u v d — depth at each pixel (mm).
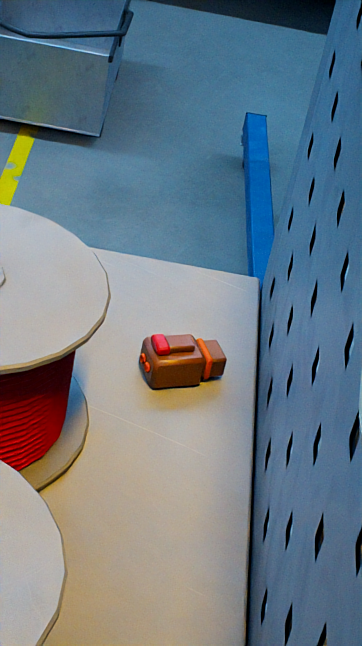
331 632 290
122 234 3186
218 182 3492
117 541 450
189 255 3160
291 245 514
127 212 3278
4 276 451
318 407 369
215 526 464
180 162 3549
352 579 278
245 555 455
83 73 3390
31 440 459
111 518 458
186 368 520
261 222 3055
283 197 3486
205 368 527
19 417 445
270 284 568
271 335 539
